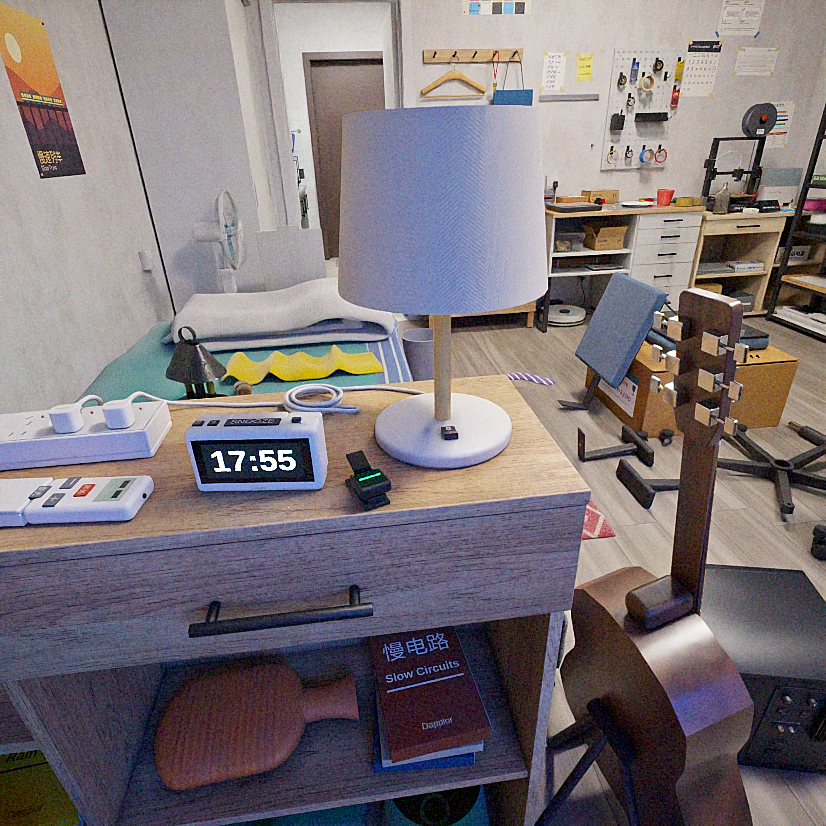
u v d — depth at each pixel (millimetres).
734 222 3488
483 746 752
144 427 545
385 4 5335
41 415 577
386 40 3663
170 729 742
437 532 477
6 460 533
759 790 1075
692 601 729
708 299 529
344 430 593
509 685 790
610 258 3740
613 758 941
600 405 2667
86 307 1990
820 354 3189
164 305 2822
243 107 2623
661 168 3810
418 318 4075
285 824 934
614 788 986
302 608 498
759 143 3574
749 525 1810
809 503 1907
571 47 3394
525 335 3670
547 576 521
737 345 501
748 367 2253
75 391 1862
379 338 2194
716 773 749
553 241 3410
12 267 1570
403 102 3414
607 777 1006
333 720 793
